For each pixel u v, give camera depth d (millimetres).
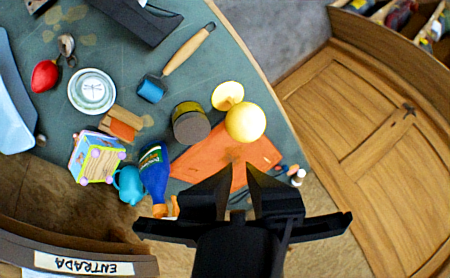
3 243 62
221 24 262
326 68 1275
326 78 1245
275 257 77
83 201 358
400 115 748
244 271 66
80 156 261
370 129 897
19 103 159
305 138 1168
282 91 1449
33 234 128
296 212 97
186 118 319
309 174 1004
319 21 1107
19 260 71
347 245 684
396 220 588
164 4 206
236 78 359
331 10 983
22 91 168
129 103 314
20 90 161
